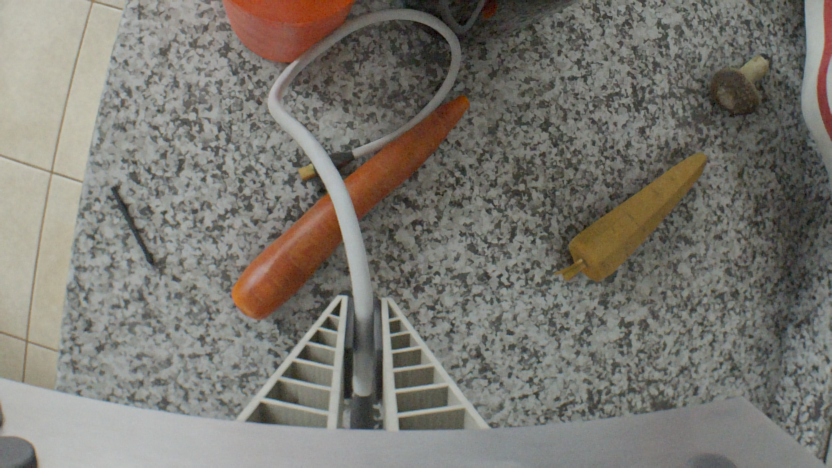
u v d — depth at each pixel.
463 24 0.315
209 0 0.334
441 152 0.361
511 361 0.346
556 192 0.379
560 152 0.386
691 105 0.426
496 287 0.354
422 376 0.121
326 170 0.176
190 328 0.292
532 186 0.375
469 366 0.338
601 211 0.387
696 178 0.397
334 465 0.055
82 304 0.274
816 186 0.436
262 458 0.054
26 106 0.981
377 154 0.337
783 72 0.463
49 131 0.988
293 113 0.338
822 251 0.410
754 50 0.456
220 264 0.306
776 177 0.440
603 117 0.401
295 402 0.107
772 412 0.398
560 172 0.383
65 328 0.268
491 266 0.356
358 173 0.327
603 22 0.416
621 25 0.420
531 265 0.364
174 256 0.298
